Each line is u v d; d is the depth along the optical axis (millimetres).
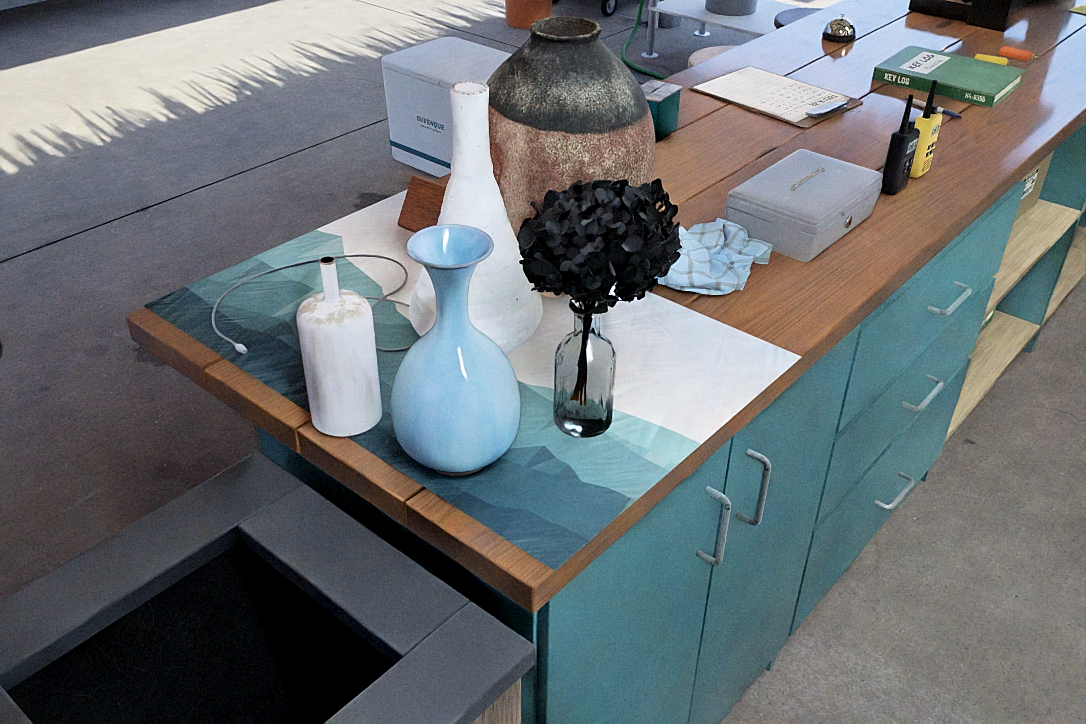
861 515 2097
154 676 1287
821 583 2058
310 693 1449
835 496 1875
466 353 1103
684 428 1271
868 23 2704
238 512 1253
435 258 1084
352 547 1206
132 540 1211
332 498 1349
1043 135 2079
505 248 1281
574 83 1281
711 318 1484
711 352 1411
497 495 1166
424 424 1111
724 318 1487
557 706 1238
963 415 2639
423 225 1668
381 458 1217
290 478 1306
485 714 1080
